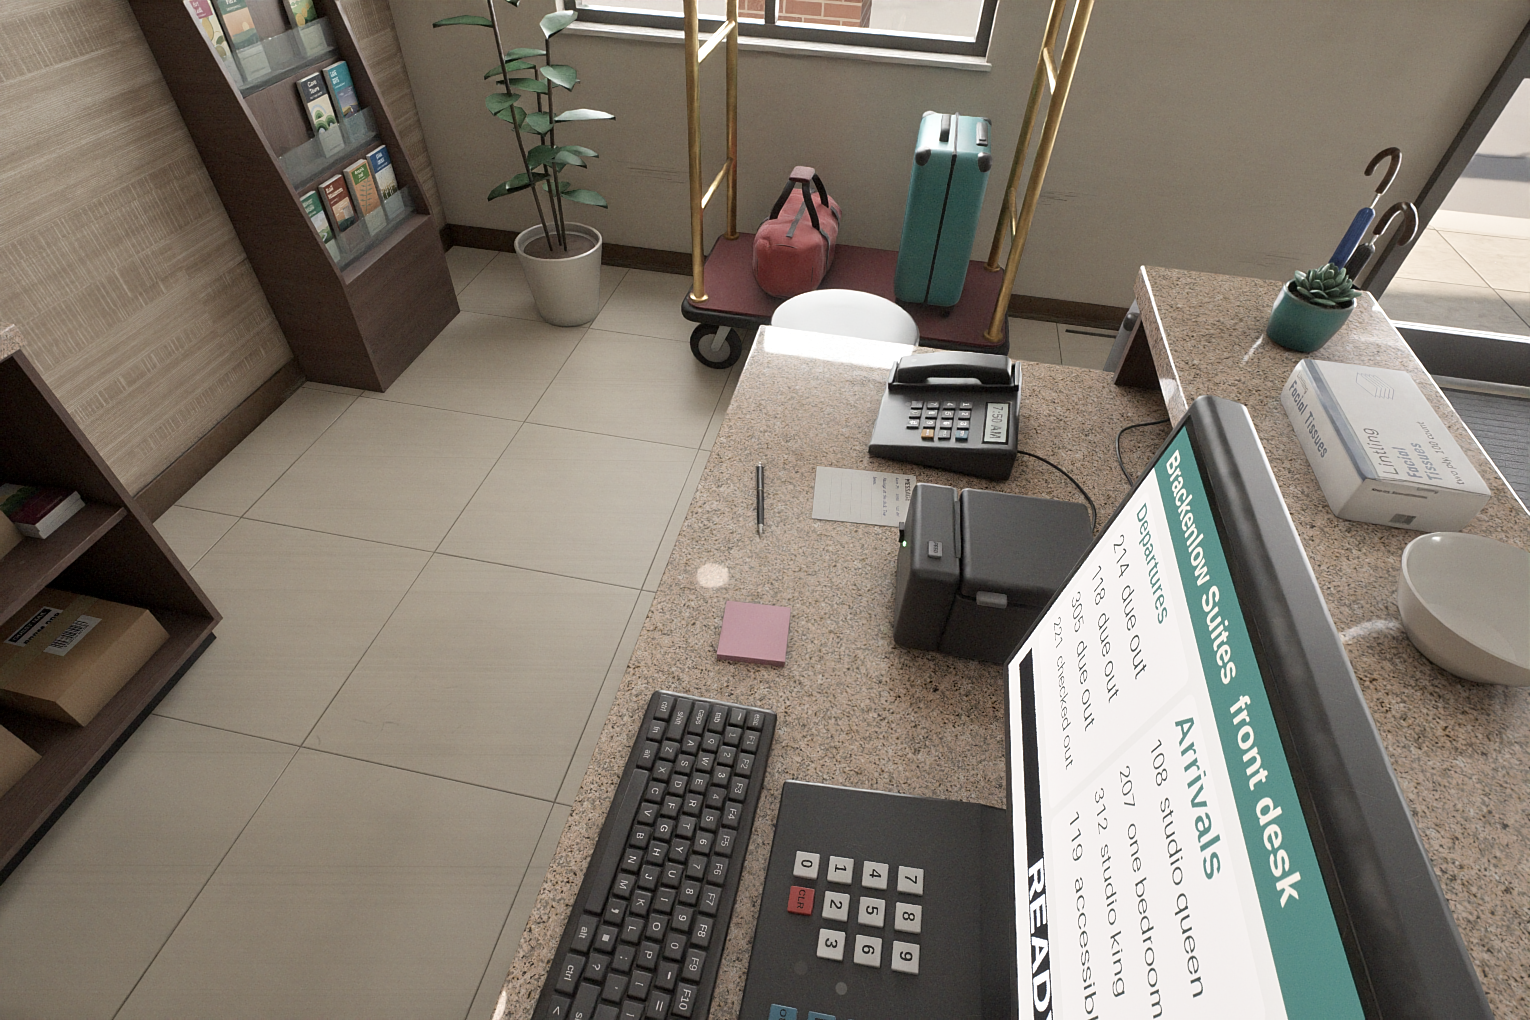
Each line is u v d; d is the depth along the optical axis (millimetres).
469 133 3087
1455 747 596
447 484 2349
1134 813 408
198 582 2054
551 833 1608
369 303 2515
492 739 1755
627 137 2970
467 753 1730
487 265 3332
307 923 1474
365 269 2470
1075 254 2932
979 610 802
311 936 1458
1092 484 1086
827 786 731
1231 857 326
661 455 2473
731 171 2759
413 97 3028
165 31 1937
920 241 2381
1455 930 254
